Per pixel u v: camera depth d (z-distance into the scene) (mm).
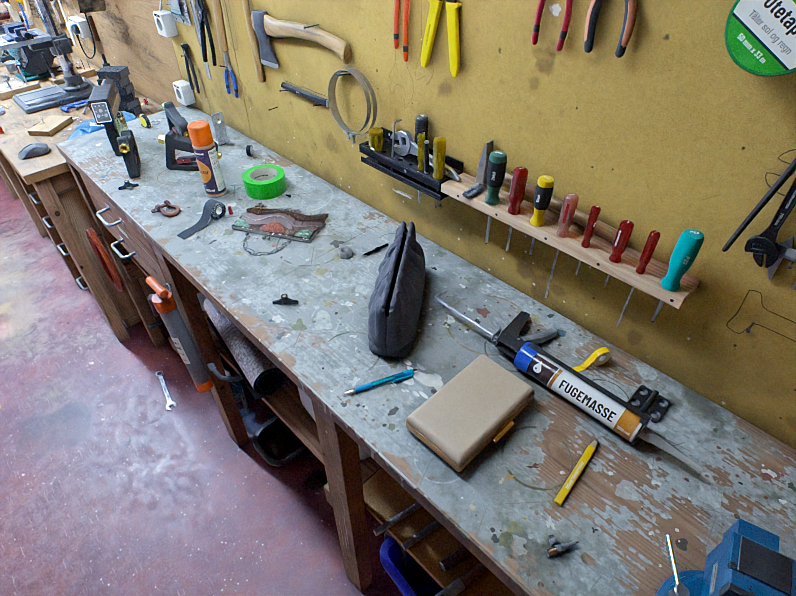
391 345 906
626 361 939
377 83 1106
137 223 1294
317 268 1150
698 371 865
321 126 1341
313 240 1232
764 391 793
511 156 938
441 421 790
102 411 2011
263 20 1267
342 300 1069
